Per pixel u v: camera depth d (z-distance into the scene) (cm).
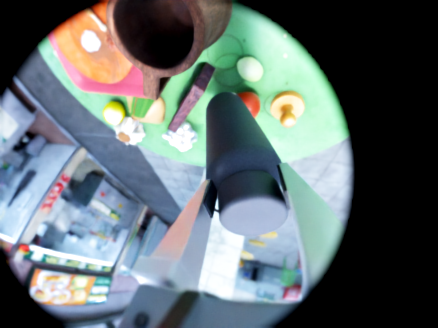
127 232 487.2
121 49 17.0
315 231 6.0
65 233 548.4
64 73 46.5
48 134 310.2
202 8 11.3
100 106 55.1
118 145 239.2
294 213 7.5
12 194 296.2
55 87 171.7
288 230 276.1
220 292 93.4
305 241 5.9
